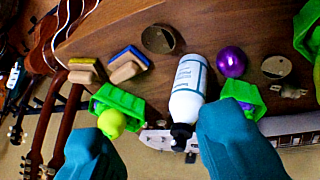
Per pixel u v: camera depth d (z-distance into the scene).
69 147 0.069
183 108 0.230
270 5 0.188
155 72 0.333
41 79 1.812
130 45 0.291
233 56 0.227
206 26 0.239
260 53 0.247
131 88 0.387
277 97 0.305
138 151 0.649
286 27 0.202
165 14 0.239
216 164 0.054
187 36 0.259
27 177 0.578
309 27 0.144
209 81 0.319
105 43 0.305
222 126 0.060
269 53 0.242
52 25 1.104
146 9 0.239
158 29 0.233
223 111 0.063
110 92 0.378
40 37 1.022
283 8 0.185
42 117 0.718
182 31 0.255
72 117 0.635
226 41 0.249
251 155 0.054
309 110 0.306
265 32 0.219
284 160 0.402
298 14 0.179
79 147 0.068
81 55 0.342
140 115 0.375
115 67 0.318
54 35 0.729
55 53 0.354
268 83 0.286
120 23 0.266
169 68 0.318
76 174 0.063
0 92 1.656
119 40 0.293
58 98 0.653
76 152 0.068
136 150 0.655
